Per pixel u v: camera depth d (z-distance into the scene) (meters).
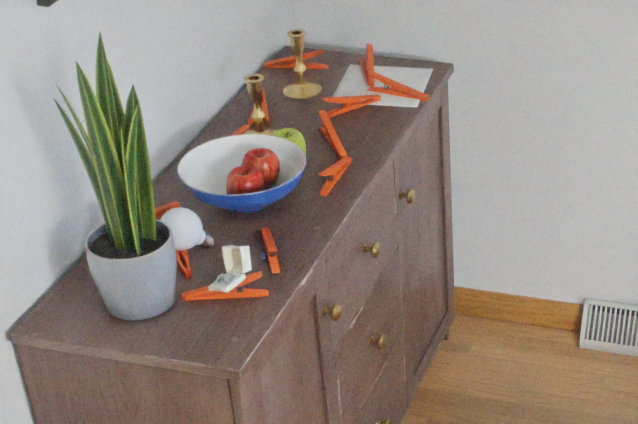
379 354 3.088
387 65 3.271
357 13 3.401
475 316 3.820
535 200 3.565
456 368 3.628
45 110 2.450
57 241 2.550
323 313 2.687
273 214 2.721
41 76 2.423
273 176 2.737
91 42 2.563
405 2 3.347
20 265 2.446
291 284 2.517
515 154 3.503
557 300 3.727
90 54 2.566
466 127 3.498
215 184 2.771
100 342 2.382
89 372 2.425
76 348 2.385
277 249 2.615
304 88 3.148
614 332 3.670
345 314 2.822
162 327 2.414
